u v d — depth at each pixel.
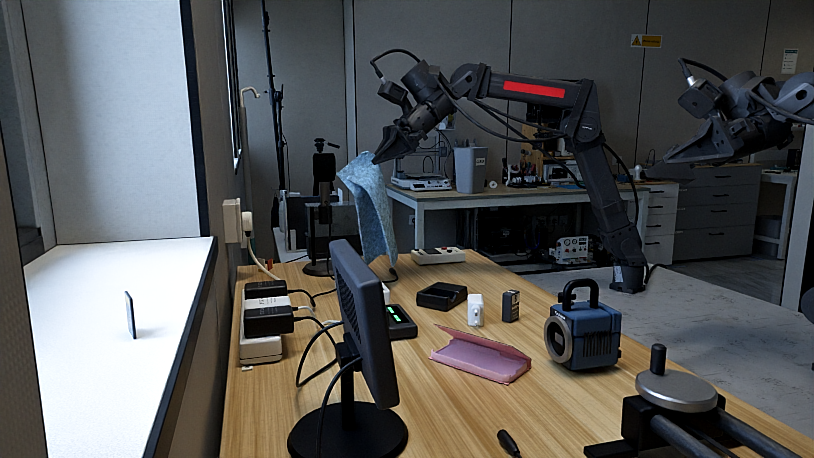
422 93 1.051
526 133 4.550
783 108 0.761
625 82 4.901
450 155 4.549
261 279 1.161
